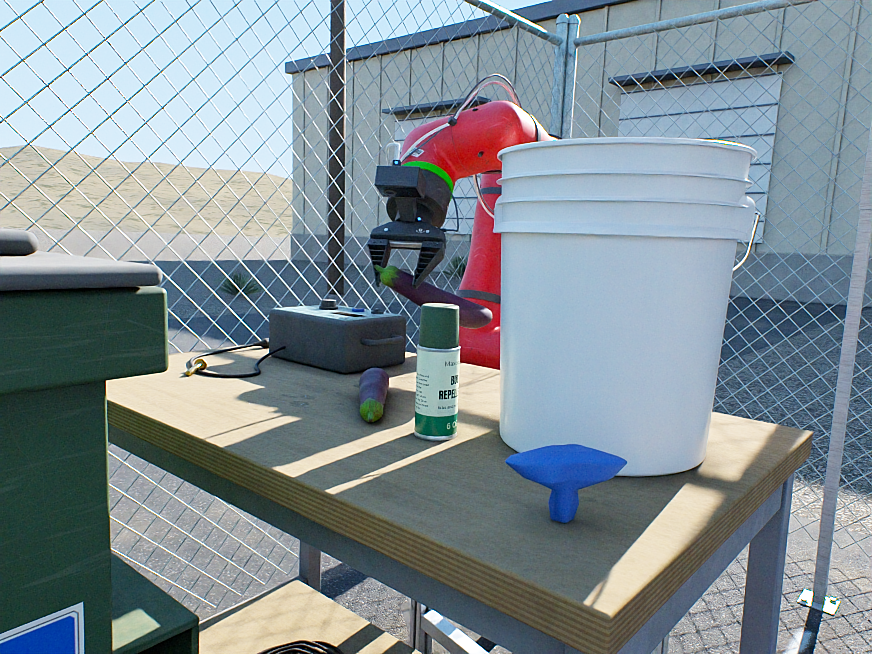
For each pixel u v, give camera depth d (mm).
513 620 571
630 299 698
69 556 450
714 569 705
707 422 779
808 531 2412
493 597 532
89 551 460
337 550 722
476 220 1510
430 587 633
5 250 453
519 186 755
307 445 804
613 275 697
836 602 1931
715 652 1677
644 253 689
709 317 730
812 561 2185
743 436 915
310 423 896
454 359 832
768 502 859
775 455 838
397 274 980
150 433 901
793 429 961
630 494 687
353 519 638
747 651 966
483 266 1472
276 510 792
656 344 708
